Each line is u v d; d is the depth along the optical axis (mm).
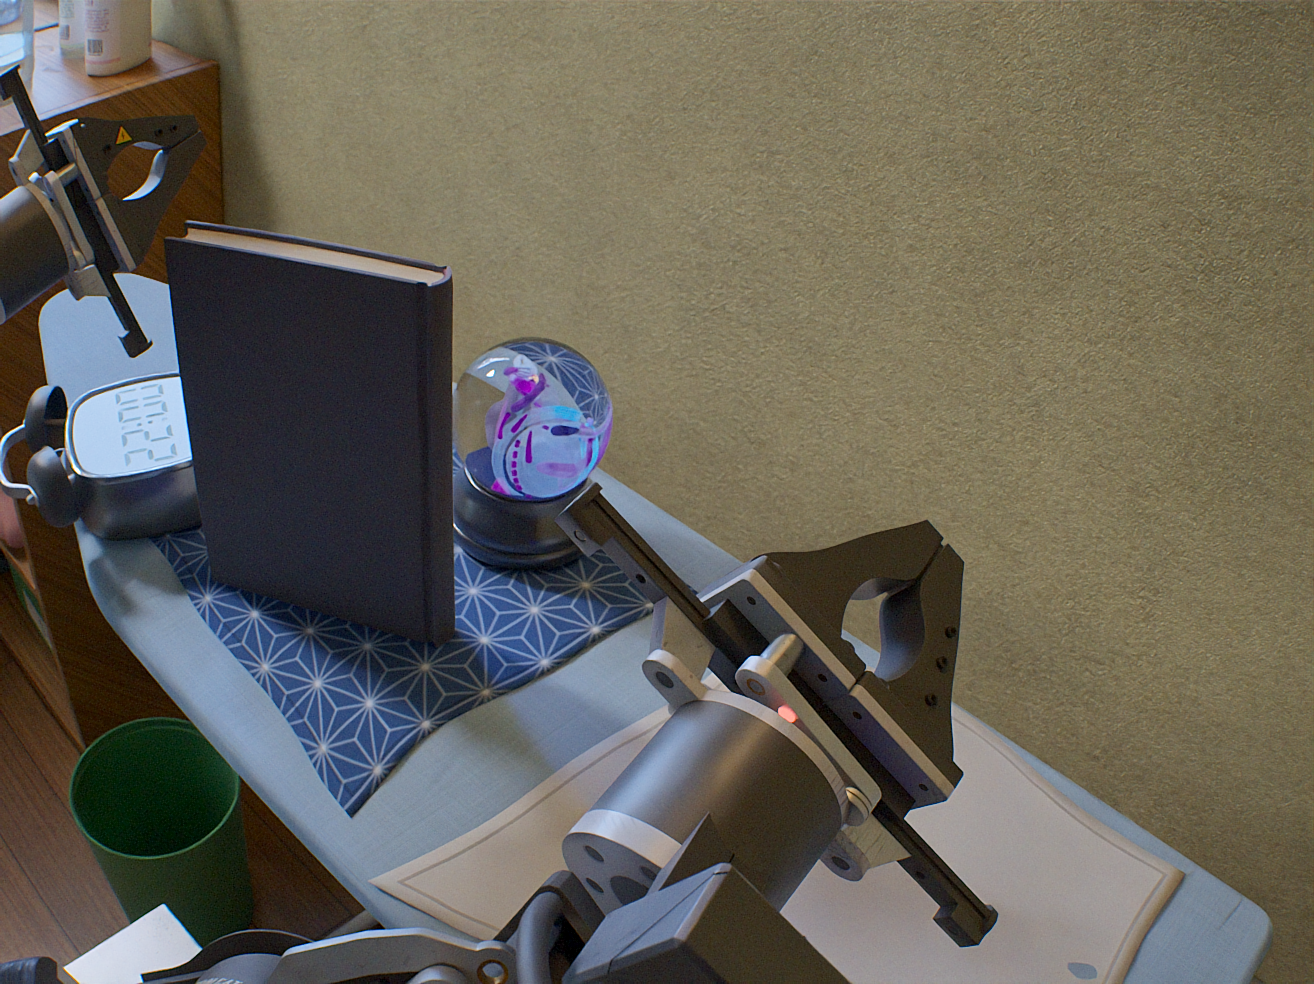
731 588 343
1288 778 663
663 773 315
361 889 599
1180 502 649
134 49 1109
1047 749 789
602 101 819
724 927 226
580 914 275
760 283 795
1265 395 587
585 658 734
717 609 344
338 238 1112
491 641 733
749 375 836
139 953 853
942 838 655
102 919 1368
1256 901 711
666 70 769
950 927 357
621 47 786
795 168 736
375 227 1063
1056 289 650
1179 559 664
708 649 346
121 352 931
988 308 686
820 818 321
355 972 261
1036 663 767
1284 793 669
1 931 1317
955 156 657
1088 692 747
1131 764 744
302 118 1075
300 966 260
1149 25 543
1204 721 693
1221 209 562
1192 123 552
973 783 688
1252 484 613
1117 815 681
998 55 610
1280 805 674
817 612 343
